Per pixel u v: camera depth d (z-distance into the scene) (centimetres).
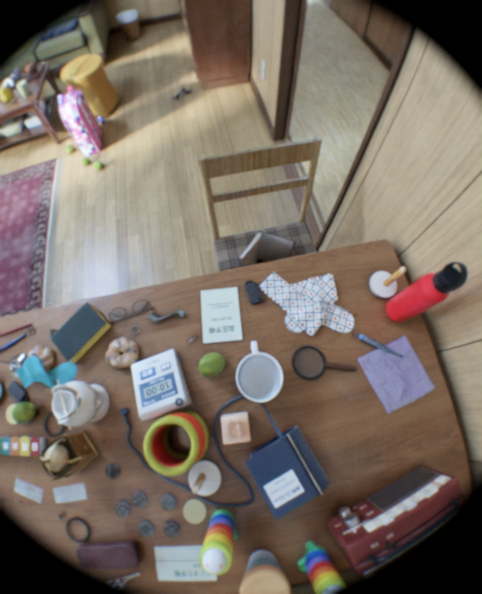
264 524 60.6
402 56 61.0
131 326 79.9
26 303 164.2
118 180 195.5
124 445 68.6
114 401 72.7
